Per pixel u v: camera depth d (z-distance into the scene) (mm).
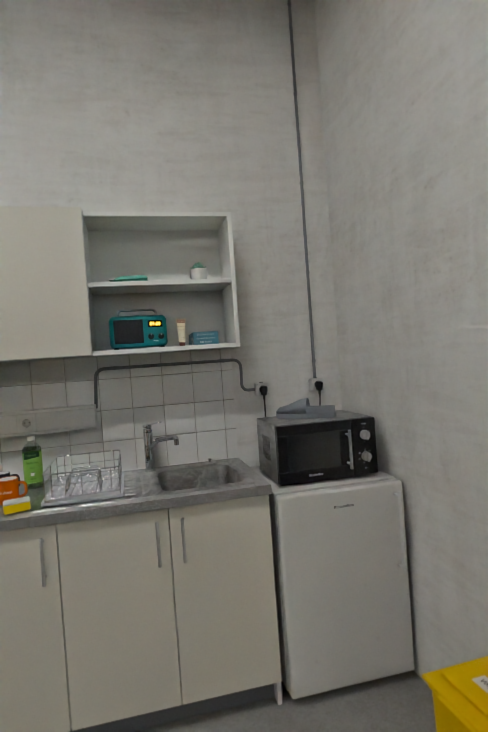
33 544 1732
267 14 2552
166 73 2427
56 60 2306
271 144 2553
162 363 2390
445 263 1716
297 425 2053
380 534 2018
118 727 1865
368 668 2002
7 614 1711
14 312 1961
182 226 2363
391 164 2004
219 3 2492
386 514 2025
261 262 2537
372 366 2280
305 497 1941
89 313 2052
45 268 1990
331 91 2493
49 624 1743
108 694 1789
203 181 2468
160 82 2420
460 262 1640
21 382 2255
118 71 2372
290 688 1937
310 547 1945
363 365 2366
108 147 2359
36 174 2282
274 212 2555
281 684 2085
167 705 1839
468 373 1640
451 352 1718
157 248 2404
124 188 2376
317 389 2539
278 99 2564
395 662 2031
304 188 2595
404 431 2051
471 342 1615
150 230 2394
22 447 2254
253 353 2525
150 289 2292
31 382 2265
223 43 2496
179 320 2312
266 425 2186
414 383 1954
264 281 2540
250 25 2530
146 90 2403
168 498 1825
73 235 2016
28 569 1728
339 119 2429
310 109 2606
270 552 1938
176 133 2437
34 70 2282
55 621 1748
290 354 2572
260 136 2539
